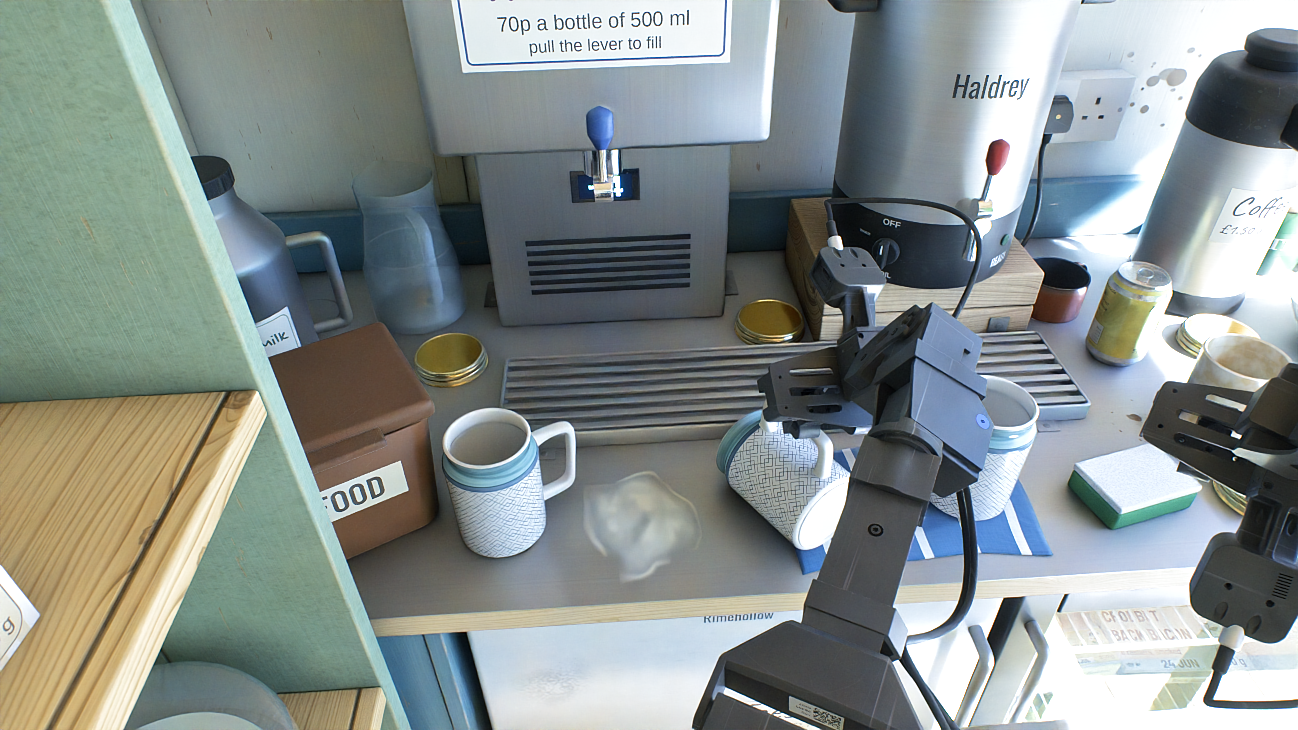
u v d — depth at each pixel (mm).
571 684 880
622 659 857
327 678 709
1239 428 465
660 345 1034
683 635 837
